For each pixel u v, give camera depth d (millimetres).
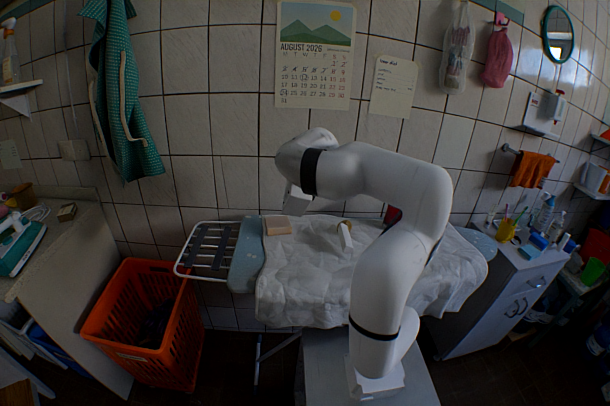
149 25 550
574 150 817
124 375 814
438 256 677
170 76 635
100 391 762
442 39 614
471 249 705
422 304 623
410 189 300
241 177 812
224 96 681
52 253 542
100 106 573
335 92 693
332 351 590
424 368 529
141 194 819
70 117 646
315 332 645
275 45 620
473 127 760
